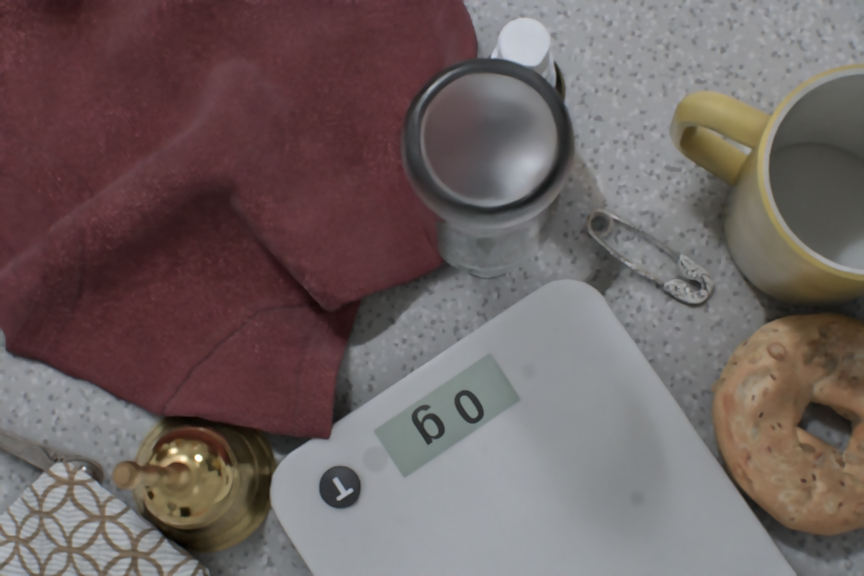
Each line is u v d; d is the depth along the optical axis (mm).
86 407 595
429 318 596
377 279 579
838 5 610
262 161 583
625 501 562
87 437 593
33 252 590
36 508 575
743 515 559
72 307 594
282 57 611
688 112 528
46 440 594
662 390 569
